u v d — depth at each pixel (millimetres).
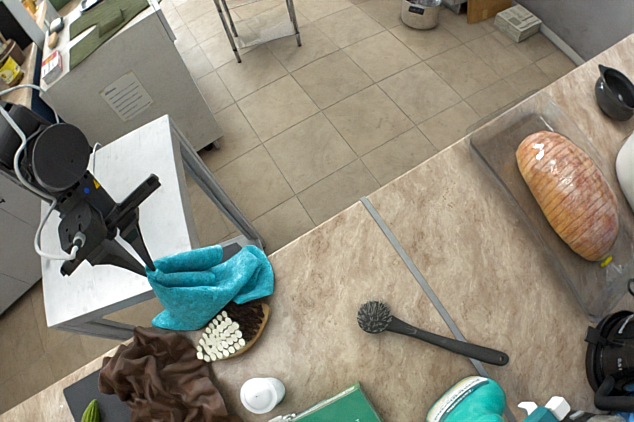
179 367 481
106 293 588
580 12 1474
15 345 1474
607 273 485
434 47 1873
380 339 502
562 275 498
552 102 617
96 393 497
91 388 501
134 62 1068
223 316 504
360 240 558
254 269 522
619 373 352
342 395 399
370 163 1637
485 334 485
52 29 1021
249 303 504
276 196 1625
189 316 472
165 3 2377
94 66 970
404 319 509
